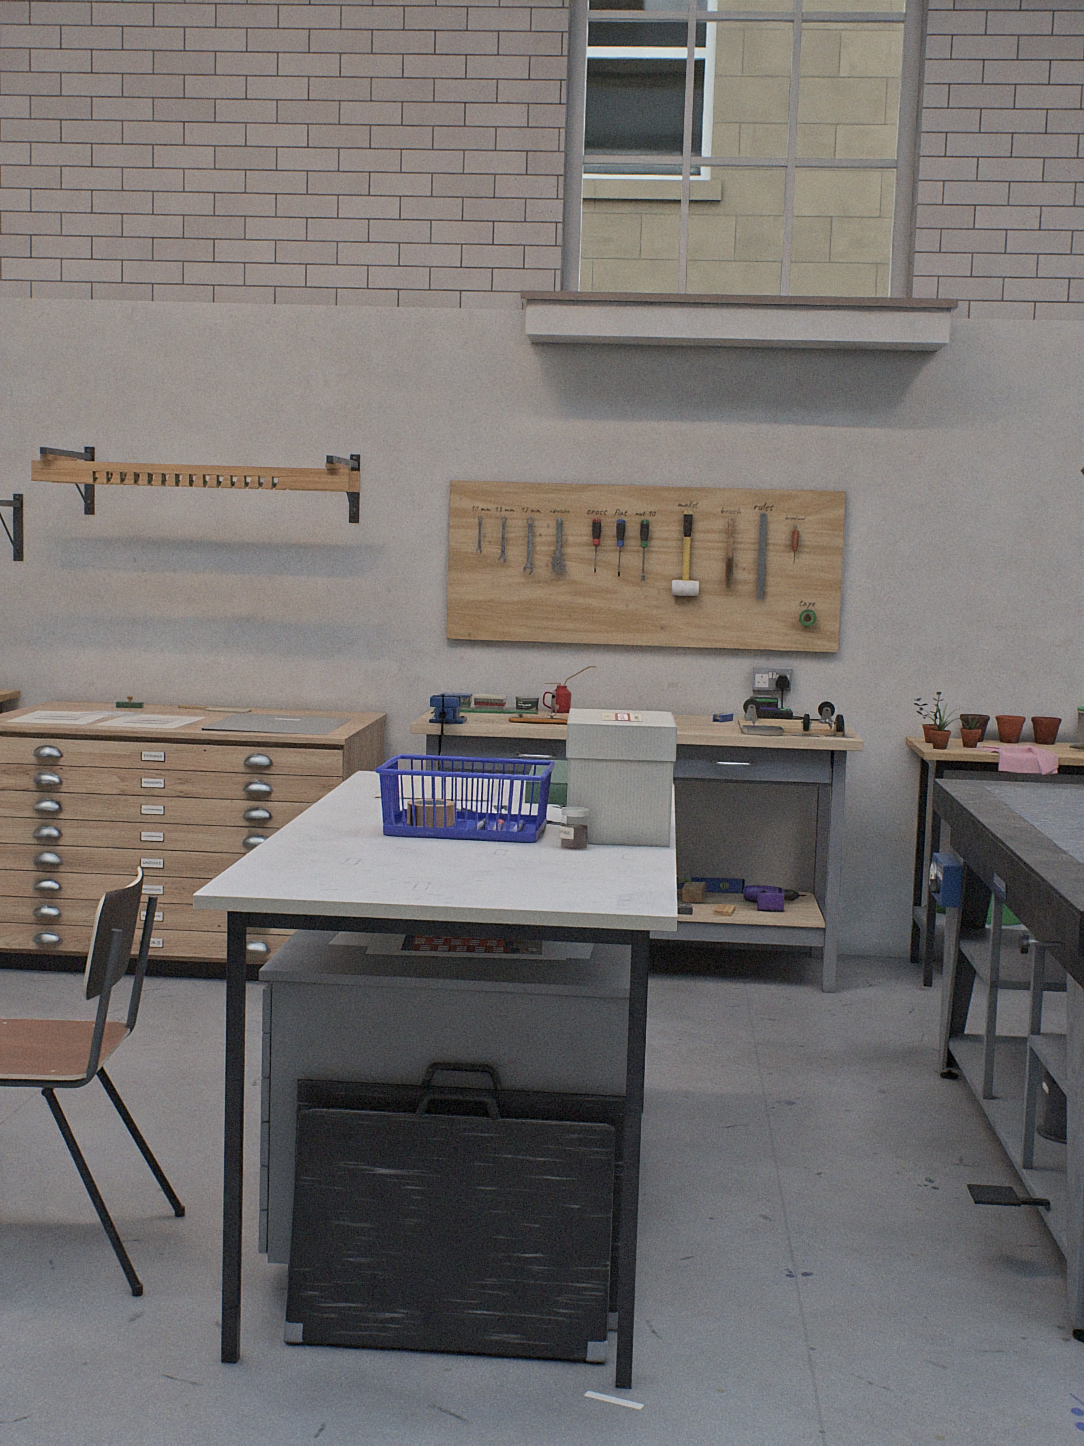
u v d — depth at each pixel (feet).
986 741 21.201
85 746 19.367
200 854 19.396
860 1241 12.873
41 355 21.834
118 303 21.697
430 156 21.234
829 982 19.943
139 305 21.680
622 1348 10.515
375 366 21.541
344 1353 10.882
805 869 21.784
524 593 21.586
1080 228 20.762
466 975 11.420
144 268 21.629
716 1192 13.743
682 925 20.035
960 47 20.654
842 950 21.853
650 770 12.250
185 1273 11.973
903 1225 13.203
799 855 21.771
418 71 21.142
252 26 21.234
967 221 20.848
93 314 21.734
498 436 21.517
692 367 21.259
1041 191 20.752
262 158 21.385
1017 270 20.863
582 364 21.352
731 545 21.238
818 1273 12.287
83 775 19.403
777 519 21.266
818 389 21.175
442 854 11.770
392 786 12.809
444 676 21.872
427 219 21.313
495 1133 11.052
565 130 21.216
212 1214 13.005
